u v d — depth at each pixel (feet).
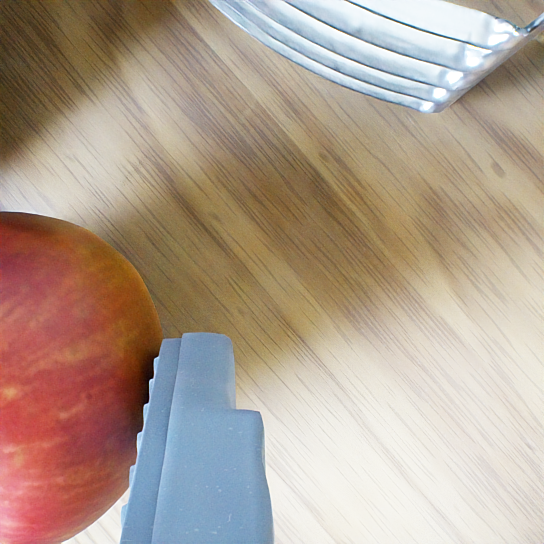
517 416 0.564
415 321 0.566
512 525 0.570
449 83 0.455
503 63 0.547
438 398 0.569
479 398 0.566
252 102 0.566
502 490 0.569
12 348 0.393
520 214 0.553
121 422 0.428
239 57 0.564
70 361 0.406
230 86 0.567
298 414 0.580
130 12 0.570
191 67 0.568
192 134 0.572
